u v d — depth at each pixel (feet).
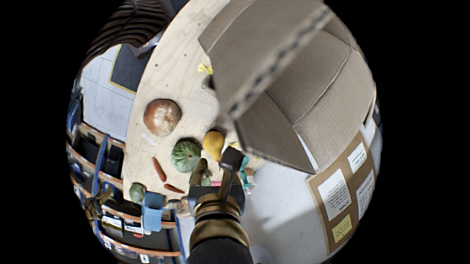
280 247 1.419
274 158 0.188
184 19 0.565
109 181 2.970
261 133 0.205
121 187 3.432
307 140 0.607
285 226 1.562
